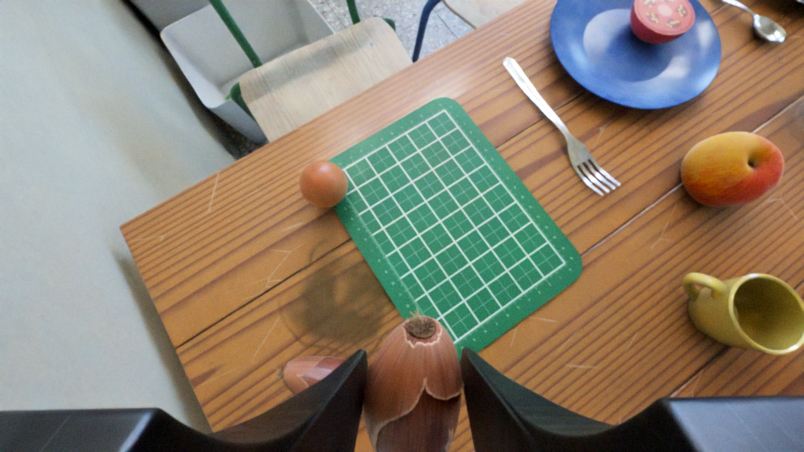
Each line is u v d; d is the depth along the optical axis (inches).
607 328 12.49
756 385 12.02
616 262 13.14
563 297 12.77
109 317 11.53
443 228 13.33
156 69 34.41
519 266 12.96
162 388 11.79
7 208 10.49
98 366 10.14
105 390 9.90
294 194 13.76
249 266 12.98
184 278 12.84
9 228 10.17
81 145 15.75
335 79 28.76
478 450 4.39
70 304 10.51
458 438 11.51
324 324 12.42
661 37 14.46
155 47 39.41
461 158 14.13
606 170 14.16
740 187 11.73
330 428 3.39
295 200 13.69
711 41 15.12
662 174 14.13
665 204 13.78
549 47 15.77
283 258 13.07
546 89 15.17
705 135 14.63
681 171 13.43
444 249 13.11
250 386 11.88
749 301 12.11
